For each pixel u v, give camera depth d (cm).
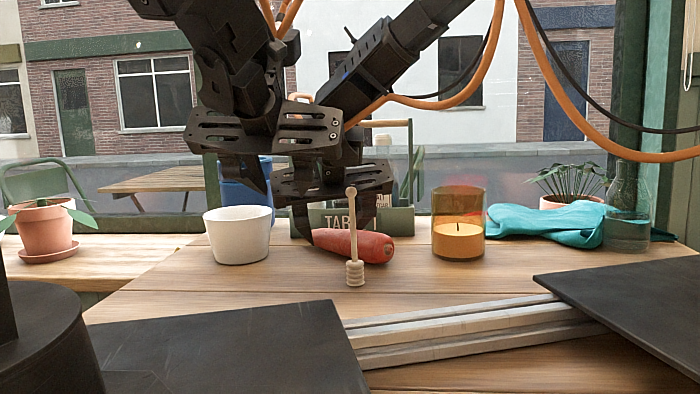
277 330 34.4
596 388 31.7
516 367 34.8
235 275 57.0
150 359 30.9
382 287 51.5
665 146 101.5
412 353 35.6
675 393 30.8
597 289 39.2
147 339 33.7
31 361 15.4
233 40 33.2
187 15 31.7
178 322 36.3
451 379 33.7
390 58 44.6
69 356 17.3
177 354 31.4
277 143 43.0
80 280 96.4
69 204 109.3
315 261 61.1
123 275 96.7
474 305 38.7
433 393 32.1
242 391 27.0
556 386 32.2
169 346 32.6
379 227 70.7
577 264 55.8
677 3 95.6
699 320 32.8
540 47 35.0
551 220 69.8
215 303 48.9
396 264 58.7
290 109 45.0
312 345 32.0
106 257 109.6
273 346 32.1
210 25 31.4
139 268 100.8
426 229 74.4
